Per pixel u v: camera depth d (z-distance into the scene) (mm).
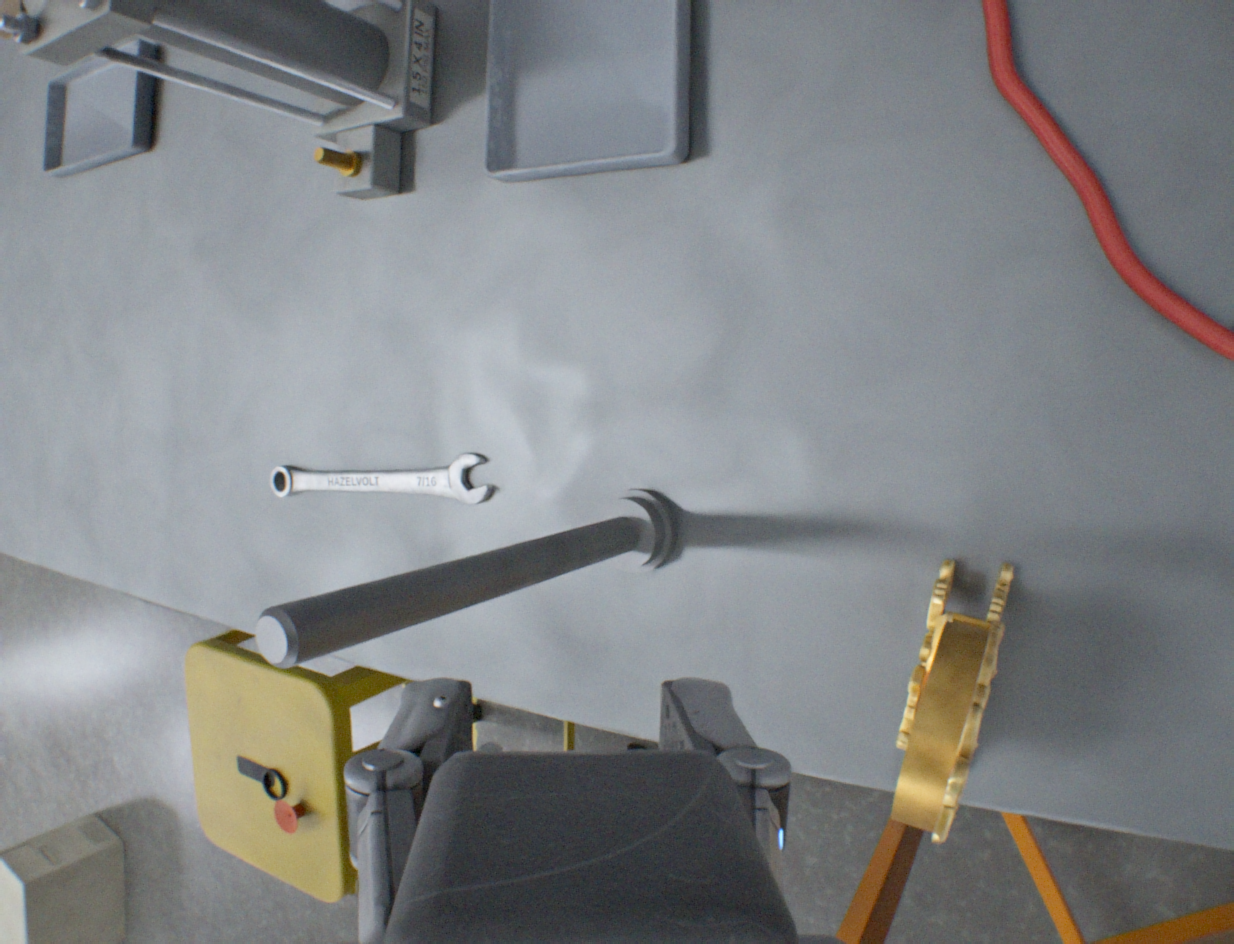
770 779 121
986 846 1144
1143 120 268
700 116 350
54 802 2536
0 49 662
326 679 871
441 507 431
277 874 919
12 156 653
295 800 888
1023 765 302
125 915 2367
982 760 310
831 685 338
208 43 327
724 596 359
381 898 89
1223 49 252
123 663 2212
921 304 312
